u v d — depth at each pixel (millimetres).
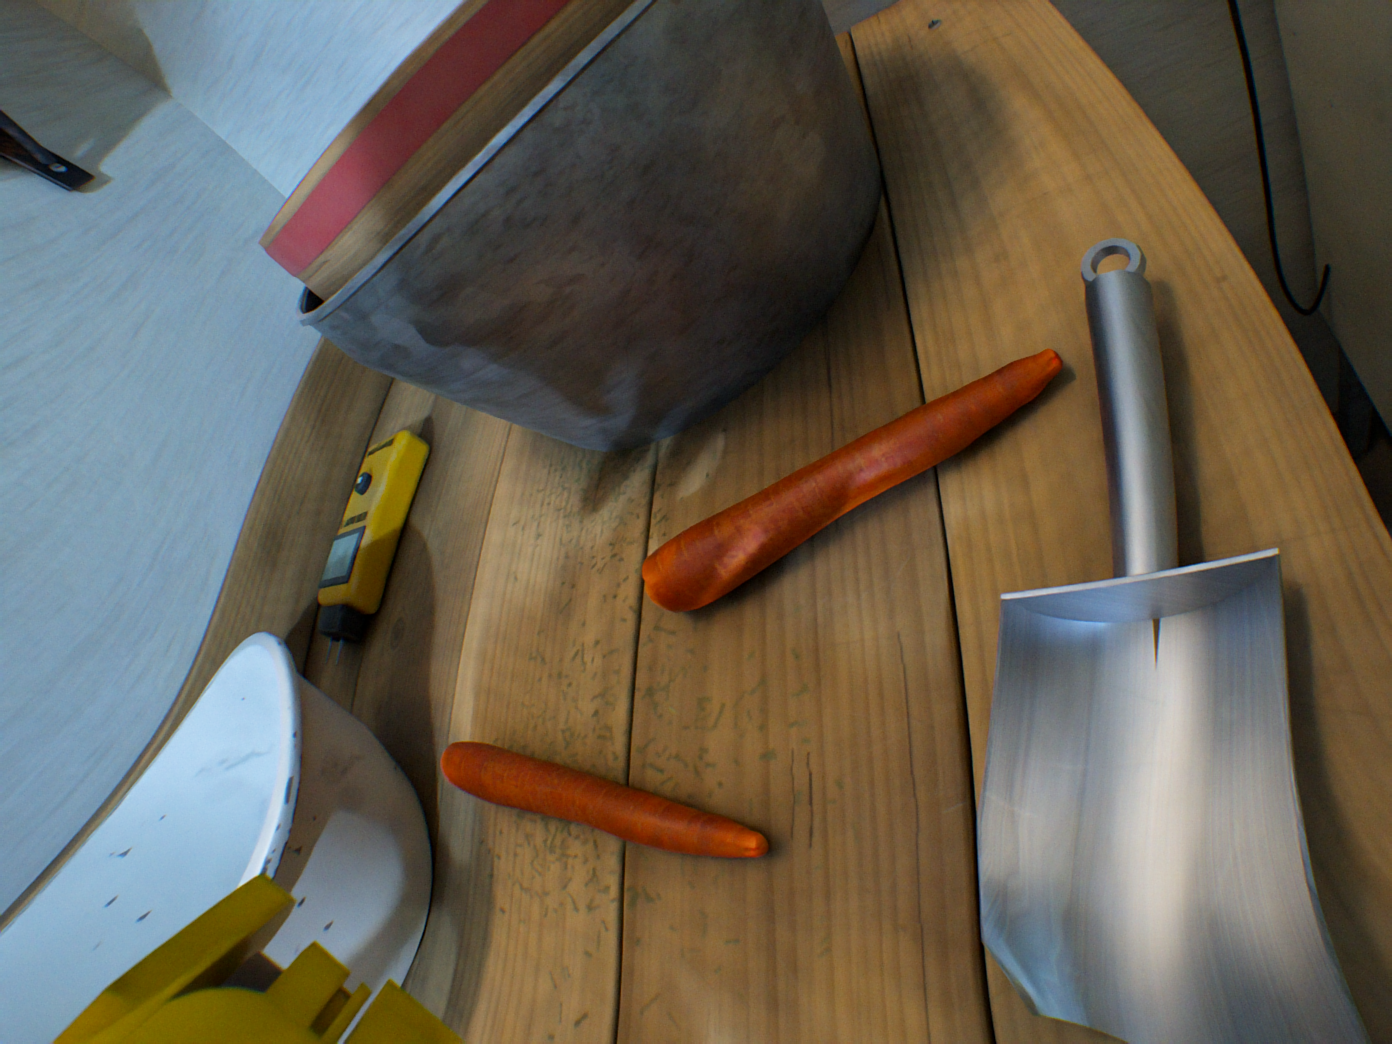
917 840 185
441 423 547
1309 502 171
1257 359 206
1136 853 146
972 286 302
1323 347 809
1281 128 582
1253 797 129
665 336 302
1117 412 195
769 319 326
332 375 621
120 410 431
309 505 549
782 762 227
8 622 352
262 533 495
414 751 340
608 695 288
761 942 186
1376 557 150
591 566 341
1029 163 324
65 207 444
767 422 329
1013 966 134
